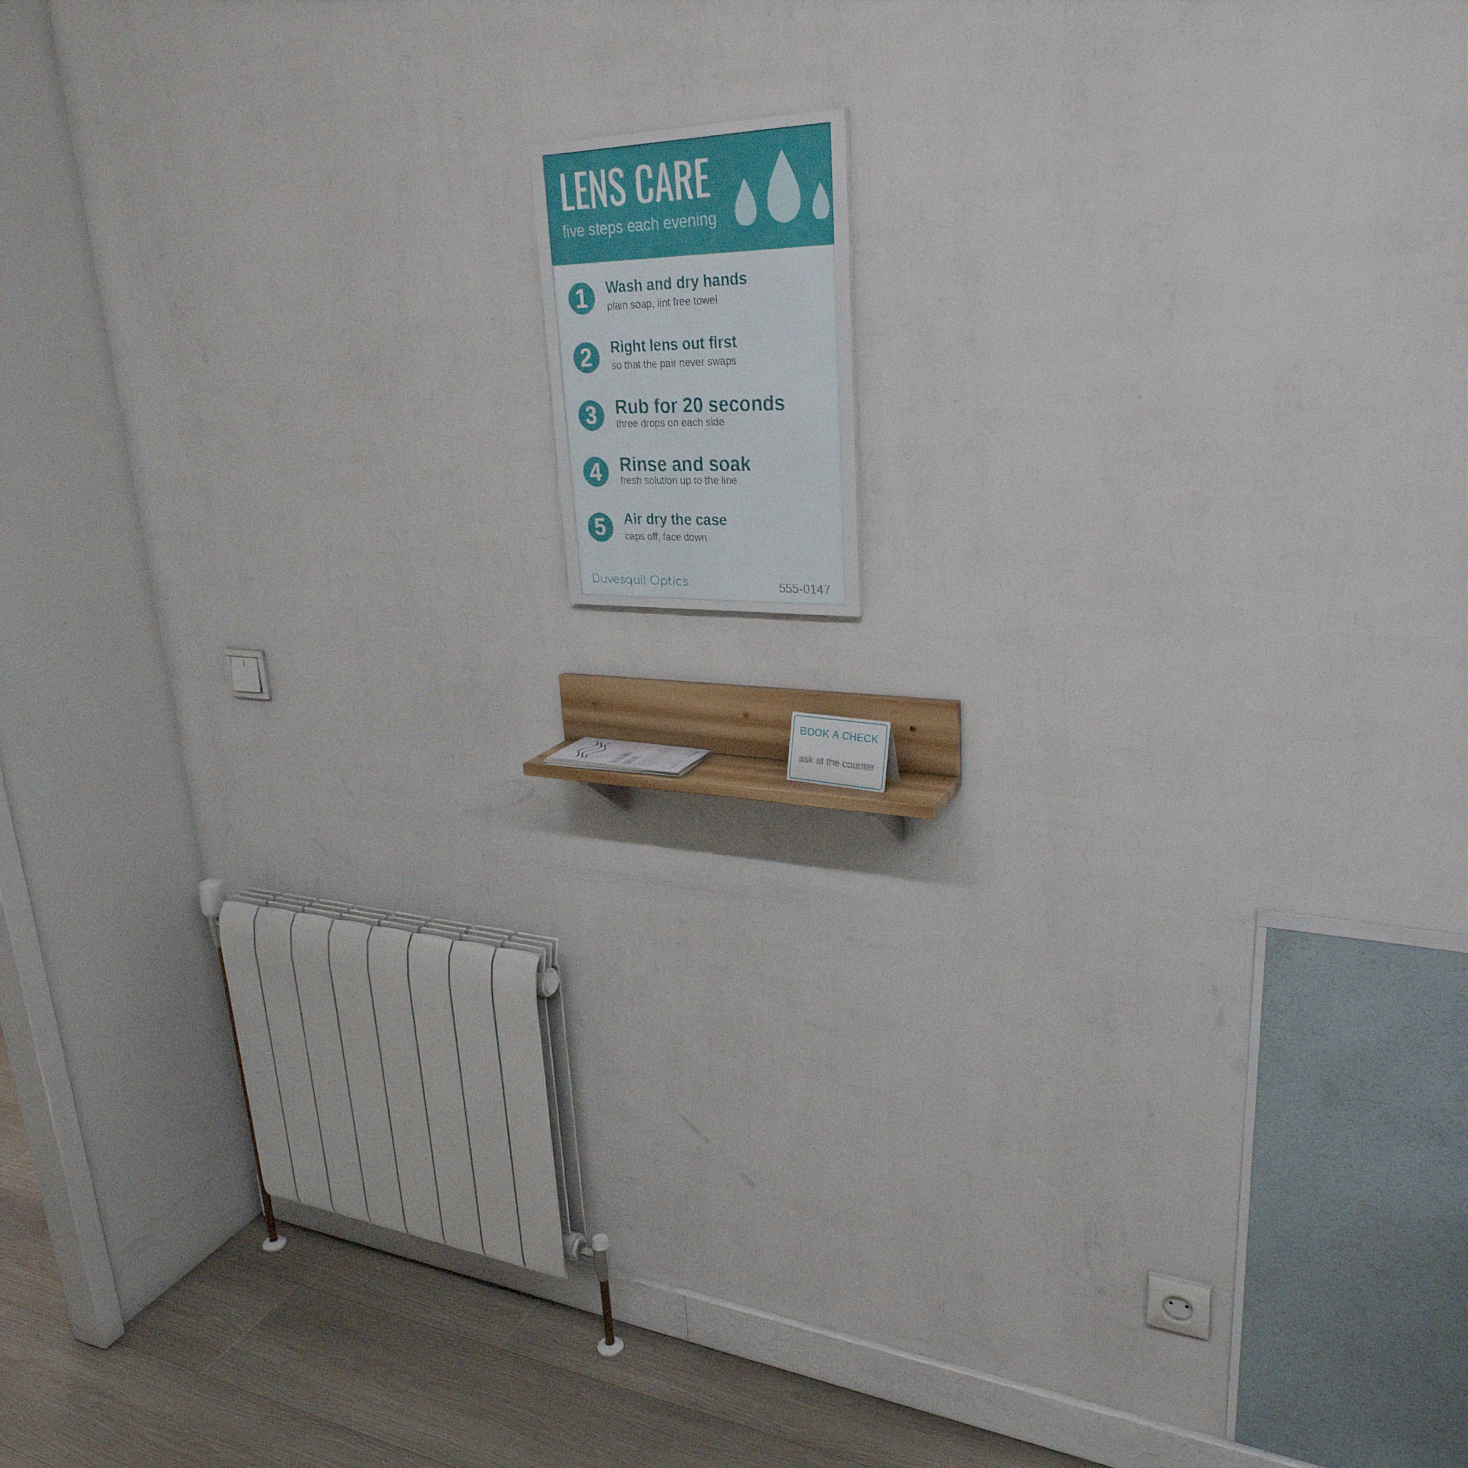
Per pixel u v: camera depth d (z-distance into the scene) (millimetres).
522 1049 2117
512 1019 2108
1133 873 1739
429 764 2186
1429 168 1392
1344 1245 1758
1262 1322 1838
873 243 1652
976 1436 2064
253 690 2284
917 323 1657
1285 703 1601
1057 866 1780
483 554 2025
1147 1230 1876
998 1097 1916
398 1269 2503
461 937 2180
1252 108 1444
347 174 1939
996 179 1572
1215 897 1703
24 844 2150
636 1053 2174
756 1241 2179
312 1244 2585
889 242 1644
